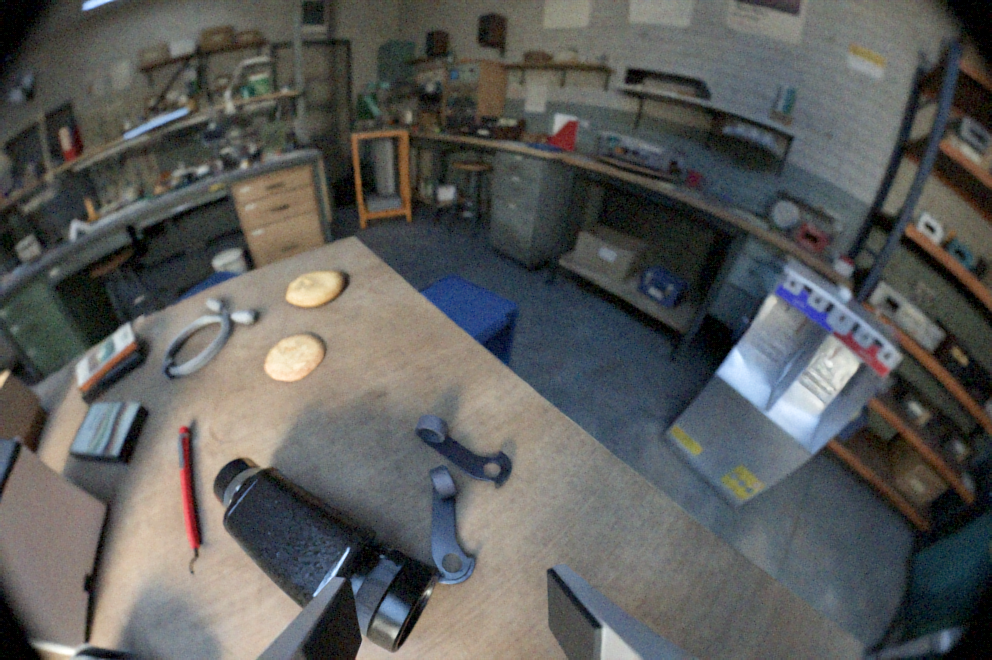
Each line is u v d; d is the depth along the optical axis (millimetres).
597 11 1239
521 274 2046
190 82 1354
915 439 498
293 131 1622
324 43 2186
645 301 1566
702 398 901
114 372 188
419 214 2879
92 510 80
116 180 1337
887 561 416
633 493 198
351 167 3468
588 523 180
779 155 1003
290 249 1530
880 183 619
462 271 2013
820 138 784
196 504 141
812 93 698
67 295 601
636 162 1284
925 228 396
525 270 2096
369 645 106
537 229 1826
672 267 1802
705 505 865
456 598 138
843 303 503
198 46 707
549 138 1669
